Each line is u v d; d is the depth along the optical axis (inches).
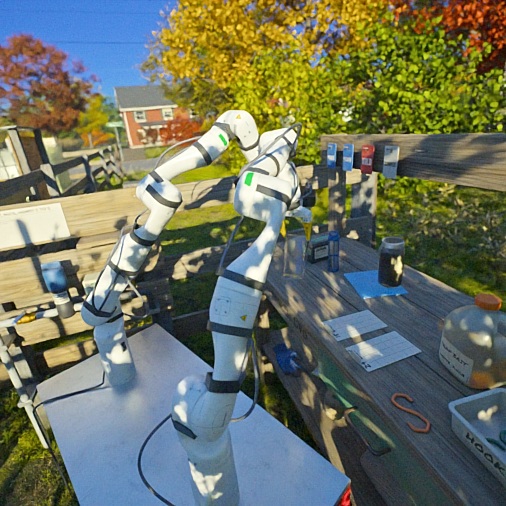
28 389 59.84
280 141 30.76
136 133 1679.96
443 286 42.67
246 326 22.14
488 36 329.88
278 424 33.02
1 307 55.00
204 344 84.64
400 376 28.91
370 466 39.58
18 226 50.90
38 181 135.88
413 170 40.24
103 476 29.71
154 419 35.09
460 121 157.42
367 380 28.85
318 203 212.04
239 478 28.33
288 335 68.56
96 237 53.40
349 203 204.66
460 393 26.62
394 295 41.75
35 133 197.79
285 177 34.39
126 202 55.04
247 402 36.05
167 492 27.83
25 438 63.73
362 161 47.80
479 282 101.93
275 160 27.63
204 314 71.73
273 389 69.33
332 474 27.88
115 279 33.74
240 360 22.29
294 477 27.95
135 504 27.19
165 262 64.75
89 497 28.10
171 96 1028.44
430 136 36.87
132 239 32.57
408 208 186.05
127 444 32.55
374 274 47.41
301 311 40.39
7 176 209.18
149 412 36.05
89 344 65.35
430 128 140.11
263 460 29.63
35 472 57.29
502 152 29.81
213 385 20.92
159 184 31.26
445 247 131.15
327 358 34.67
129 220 56.21
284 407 65.00
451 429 23.74
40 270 54.22
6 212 49.74
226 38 434.93
